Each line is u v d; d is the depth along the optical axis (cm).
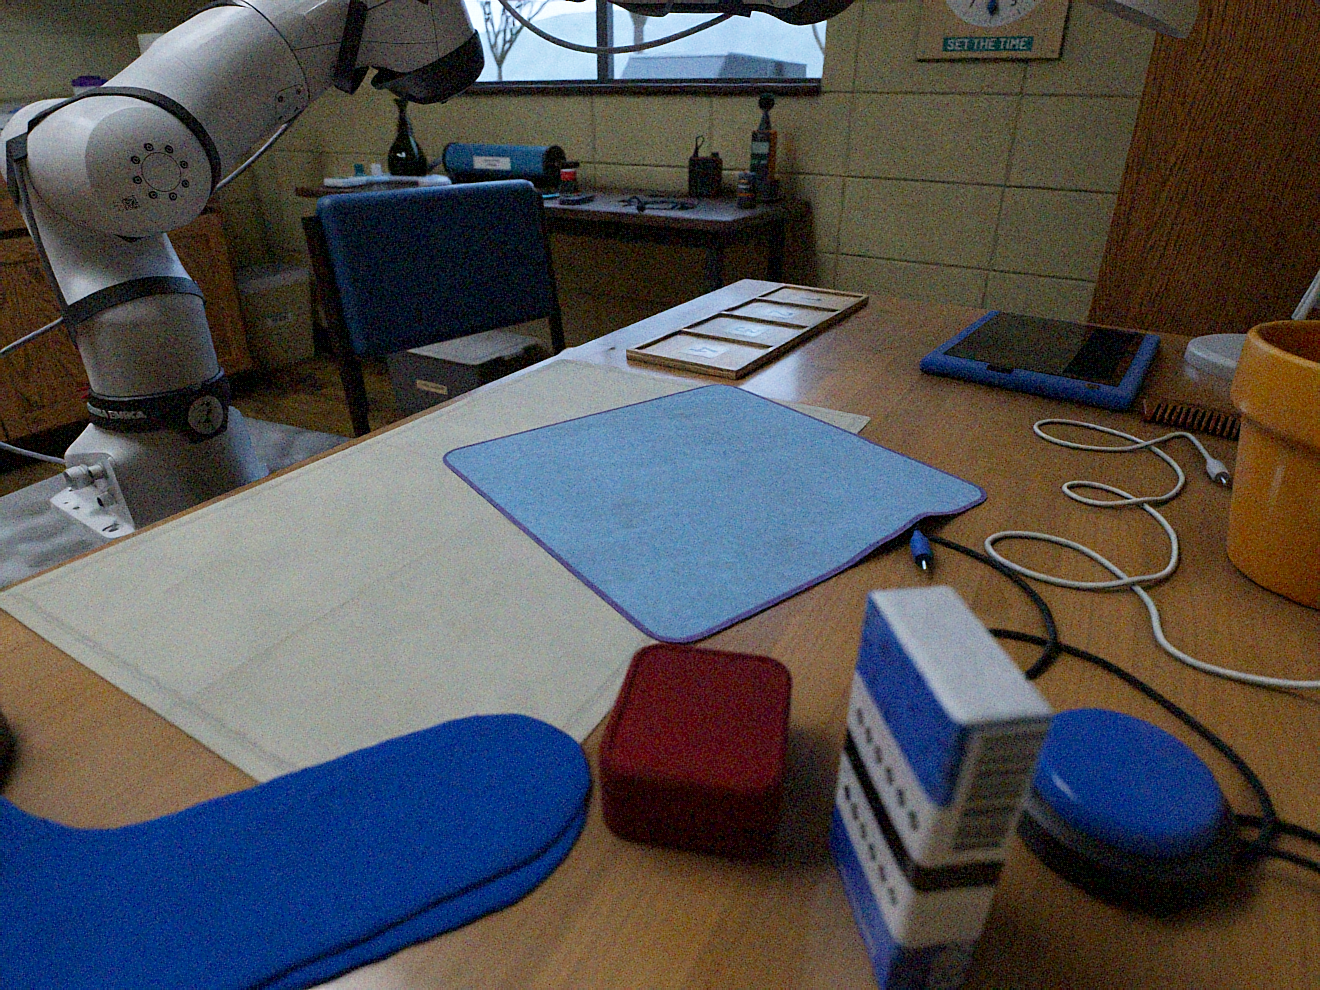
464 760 29.0
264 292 296.6
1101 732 27.4
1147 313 96.8
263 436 95.7
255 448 92.4
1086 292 184.3
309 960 22.1
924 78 183.8
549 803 27.3
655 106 220.4
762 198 199.3
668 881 25.1
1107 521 47.8
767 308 95.2
